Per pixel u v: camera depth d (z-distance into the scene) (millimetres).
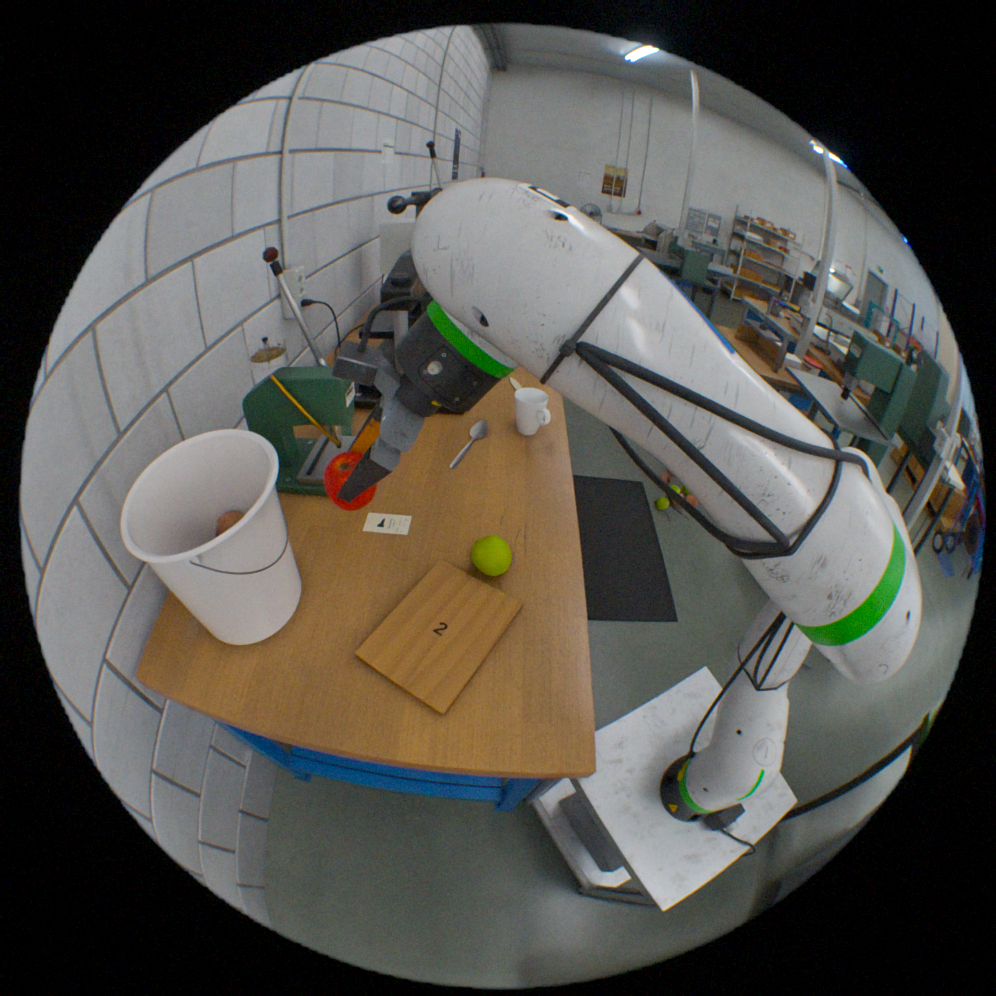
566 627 705
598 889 808
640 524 2108
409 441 413
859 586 211
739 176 5091
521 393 1075
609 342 207
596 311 200
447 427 1096
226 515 651
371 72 892
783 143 3931
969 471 2453
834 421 1215
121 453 526
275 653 614
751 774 465
